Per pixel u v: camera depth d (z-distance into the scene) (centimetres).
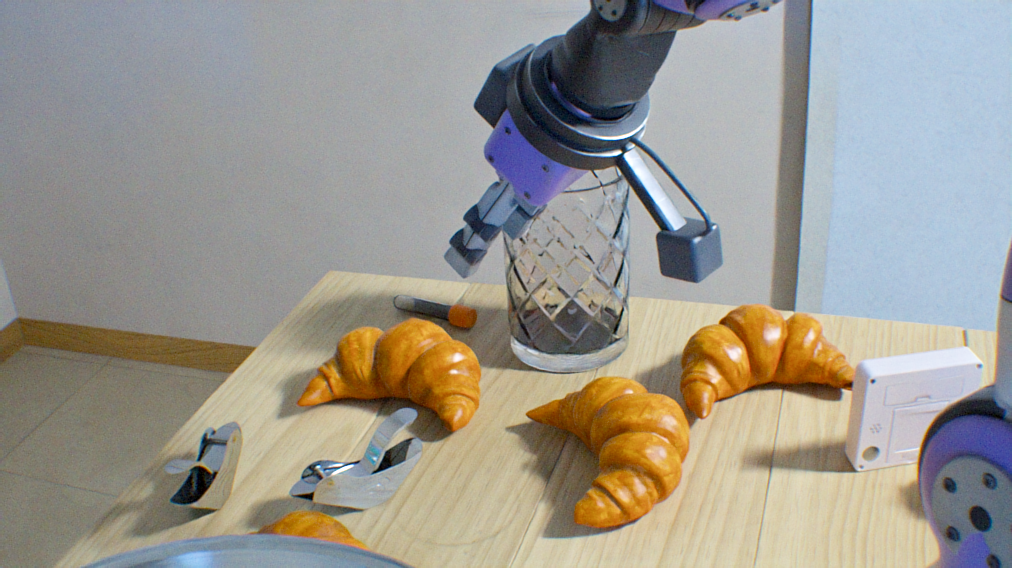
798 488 68.7
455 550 65.3
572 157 51.3
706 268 52.3
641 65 49.2
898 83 174.1
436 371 76.4
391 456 71.1
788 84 184.8
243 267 237.0
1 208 250.3
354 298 95.0
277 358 86.5
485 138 206.1
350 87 208.8
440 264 222.2
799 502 67.5
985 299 187.3
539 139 51.1
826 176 185.5
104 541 66.8
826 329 86.3
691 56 187.4
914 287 190.3
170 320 250.7
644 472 65.7
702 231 51.8
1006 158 174.4
